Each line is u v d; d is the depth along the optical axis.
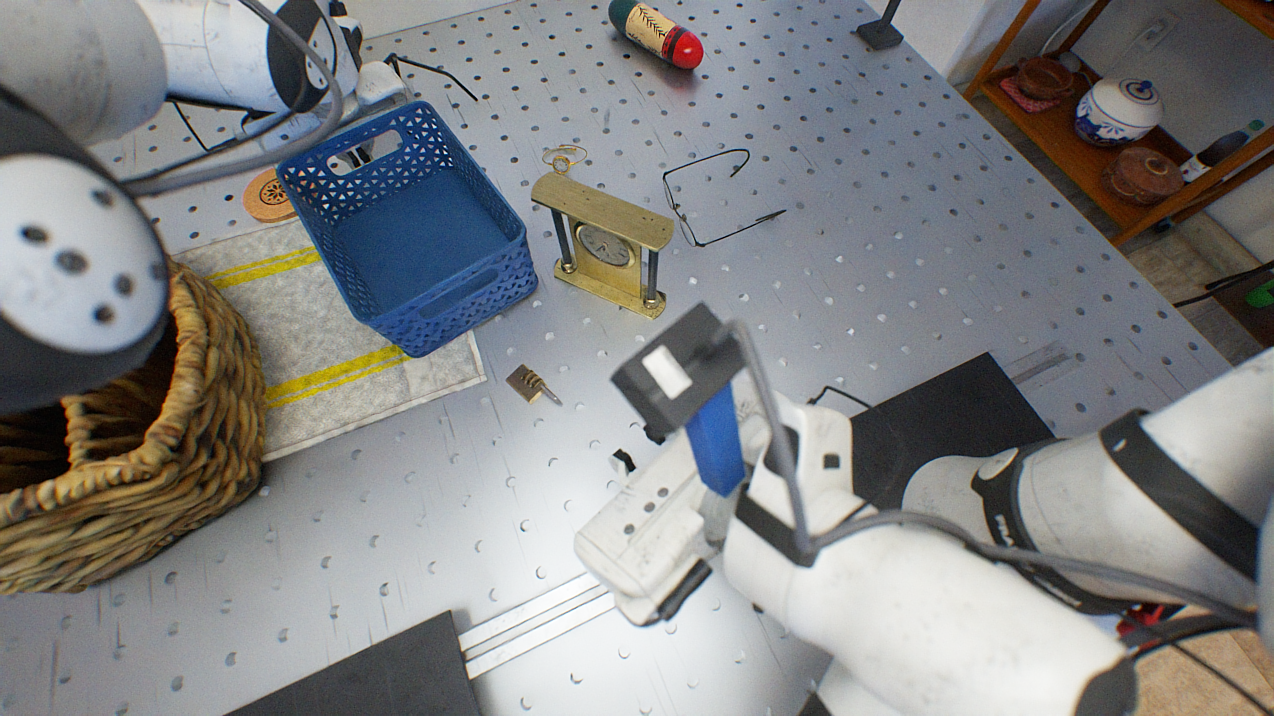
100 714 0.438
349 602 0.480
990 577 0.217
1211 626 0.249
